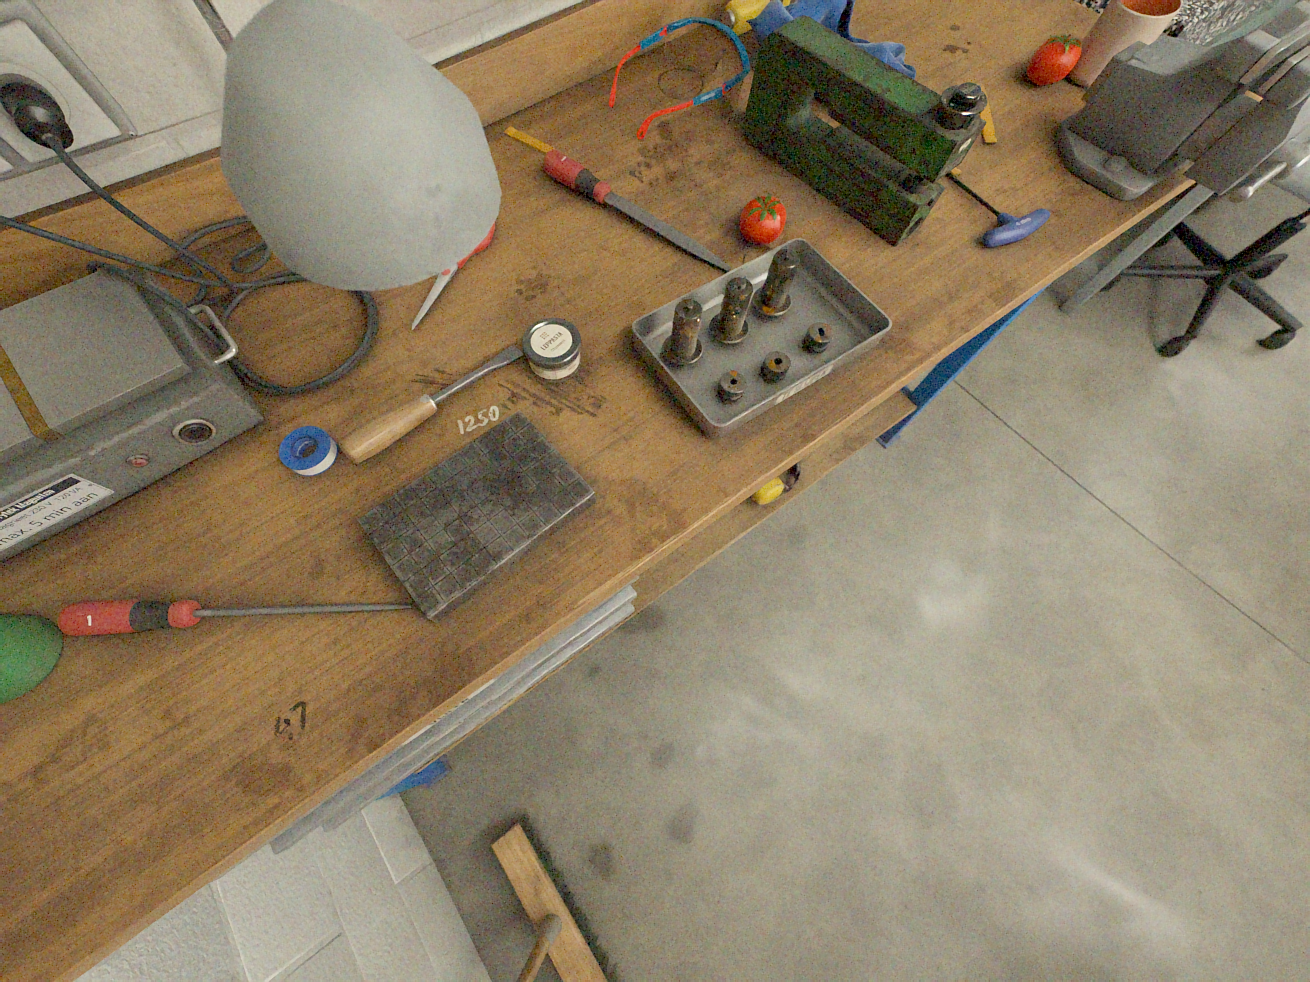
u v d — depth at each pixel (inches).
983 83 30.71
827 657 53.34
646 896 45.91
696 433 22.29
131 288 20.71
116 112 20.49
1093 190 27.49
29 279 23.63
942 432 63.02
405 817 47.18
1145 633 54.27
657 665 53.09
